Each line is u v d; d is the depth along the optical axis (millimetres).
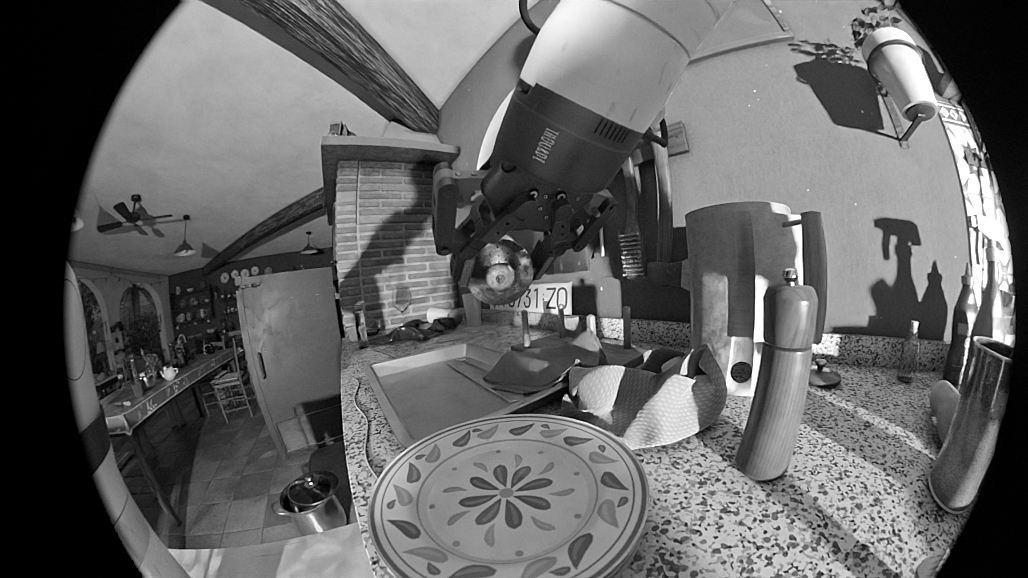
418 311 1347
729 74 346
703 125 440
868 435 124
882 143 142
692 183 501
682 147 479
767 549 90
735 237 286
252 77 468
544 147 112
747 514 127
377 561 115
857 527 55
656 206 583
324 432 1076
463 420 338
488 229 166
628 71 76
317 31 397
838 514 78
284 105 820
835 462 125
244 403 1858
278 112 844
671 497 171
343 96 1012
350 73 725
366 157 1051
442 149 1215
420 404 389
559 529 131
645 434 246
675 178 529
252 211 1917
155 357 642
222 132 648
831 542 62
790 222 218
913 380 134
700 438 240
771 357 155
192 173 717
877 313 233
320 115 1086
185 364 1020
